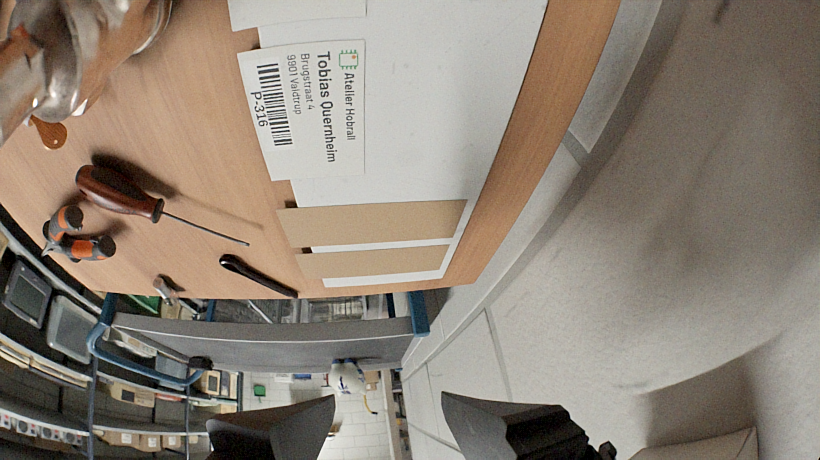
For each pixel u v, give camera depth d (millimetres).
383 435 3827
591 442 122
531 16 86
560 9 86
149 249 182
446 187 169
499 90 117
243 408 3518
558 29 94
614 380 118
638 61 92
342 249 209
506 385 264
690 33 52
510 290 265
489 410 87
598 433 118
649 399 87
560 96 126
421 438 789
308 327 422
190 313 2169
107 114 83
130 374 1408
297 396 4098
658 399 80
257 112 108
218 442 64
